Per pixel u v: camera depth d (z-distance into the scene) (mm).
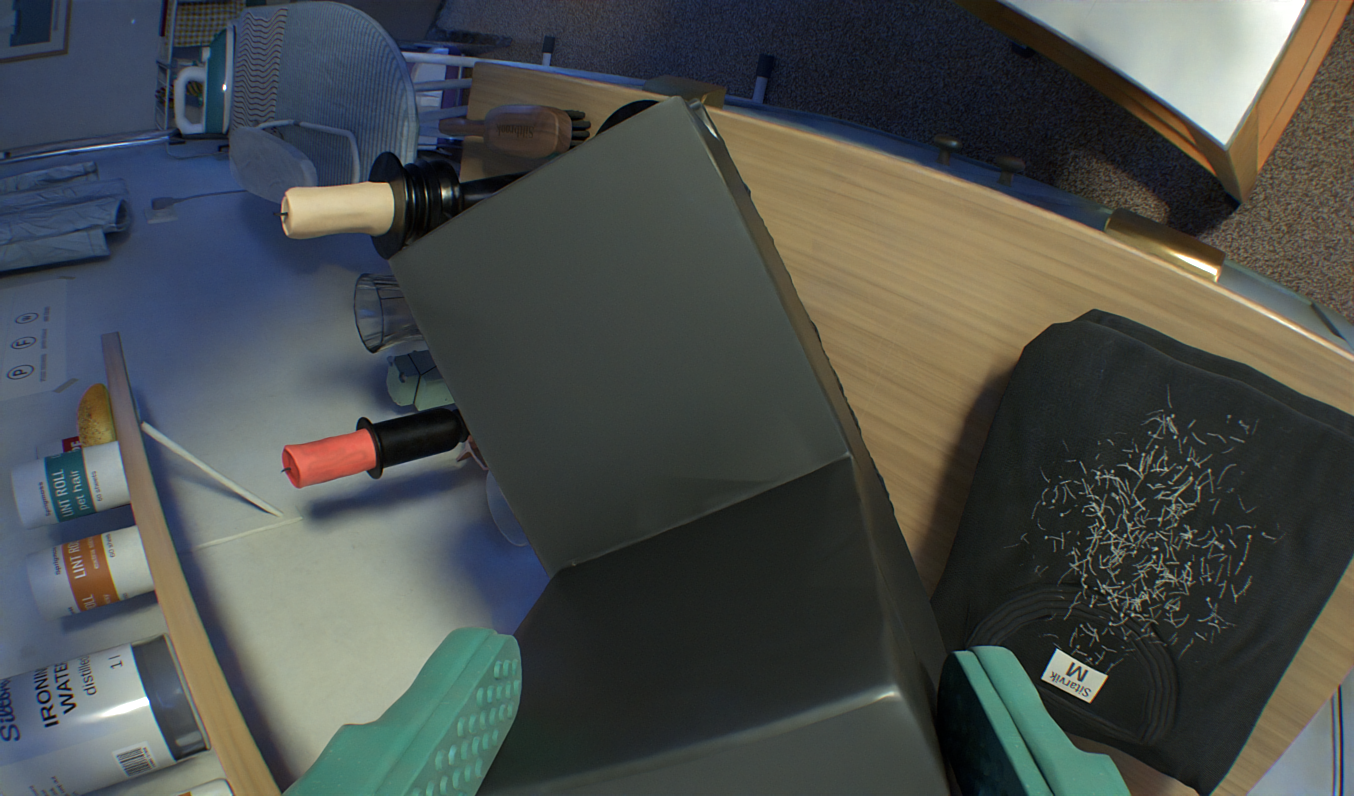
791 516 155
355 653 533
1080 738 413
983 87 1136
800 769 87
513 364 183
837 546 130
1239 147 348
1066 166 1067
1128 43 325
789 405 175
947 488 464
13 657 392
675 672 109
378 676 518
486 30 2125
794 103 1417
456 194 450
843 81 1328
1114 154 1003
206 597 534
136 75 2321
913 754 84
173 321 973
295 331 1026
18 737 248
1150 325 351
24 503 386
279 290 1155
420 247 180
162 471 662
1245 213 867
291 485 703
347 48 876
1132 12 317
